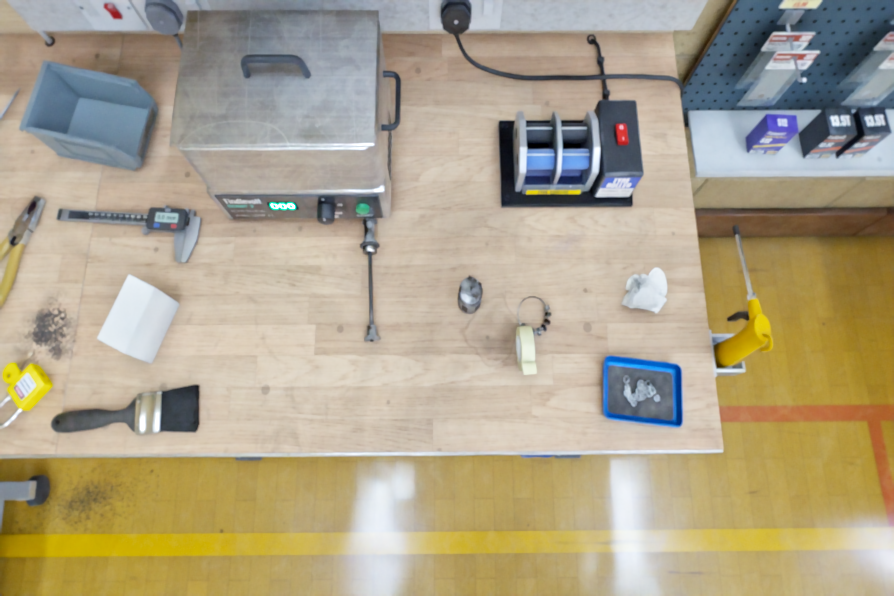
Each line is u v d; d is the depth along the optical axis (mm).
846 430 1635
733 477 1601
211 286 842
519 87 931
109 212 864
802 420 1641
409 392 804
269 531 1560
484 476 1599
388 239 862
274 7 829
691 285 846
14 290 839
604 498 1585
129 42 949
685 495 1588
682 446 786
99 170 889
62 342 820
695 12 842
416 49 948
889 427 1638
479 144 904
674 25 866
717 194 1558
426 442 786
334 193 778
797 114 1150
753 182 1497
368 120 678
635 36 957
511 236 864
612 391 801
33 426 789
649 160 898
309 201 794
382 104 743
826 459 1614
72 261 851
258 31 709
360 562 1541
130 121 909
